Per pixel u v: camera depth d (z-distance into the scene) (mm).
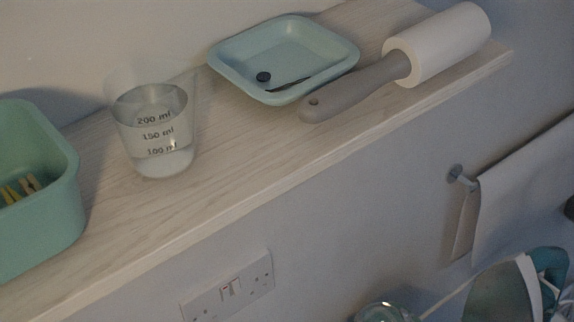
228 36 696
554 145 1197
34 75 584
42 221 472
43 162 560
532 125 1257
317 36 686
